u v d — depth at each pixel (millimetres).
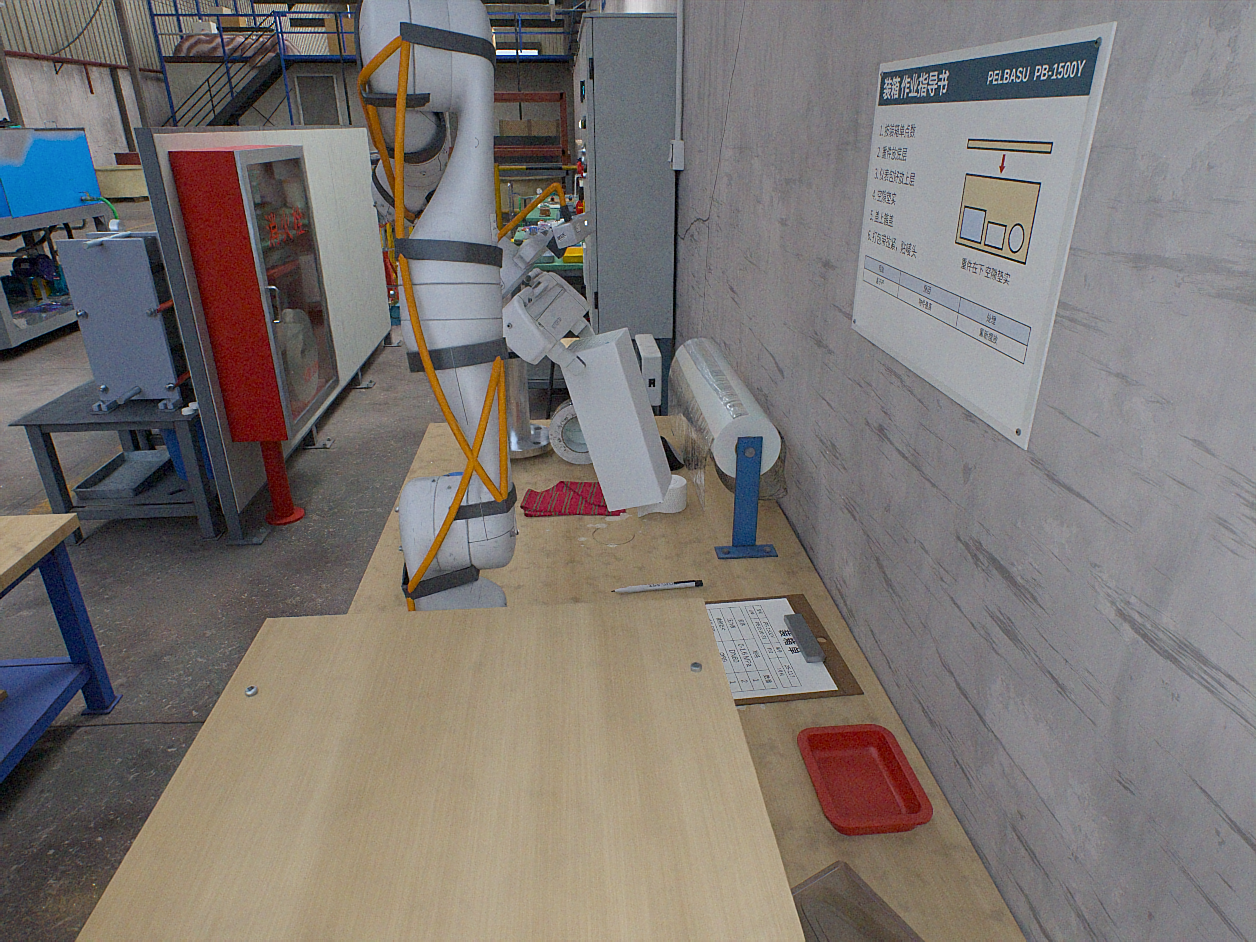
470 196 681
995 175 705
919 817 781
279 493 3134
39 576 2803
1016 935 700
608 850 465
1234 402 464
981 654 767
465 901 435
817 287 1227
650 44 2461
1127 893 572
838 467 1160
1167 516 520
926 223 843
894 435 955
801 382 1330
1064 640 635
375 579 1251
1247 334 454
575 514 1451
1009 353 693
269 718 570
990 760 757
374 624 676
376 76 652
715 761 529
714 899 436
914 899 733
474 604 785
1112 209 562
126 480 3204
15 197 5392
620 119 2540
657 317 2805
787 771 878
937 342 827
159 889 443
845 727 898
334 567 2849
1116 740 578
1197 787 503
